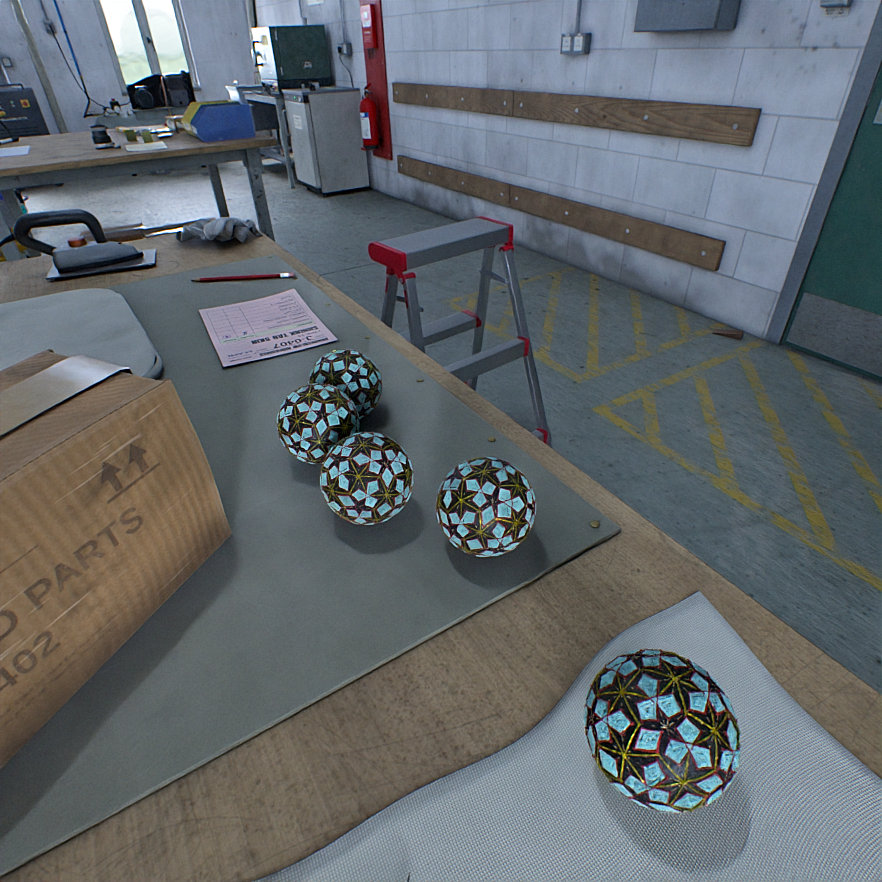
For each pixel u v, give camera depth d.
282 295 0.863
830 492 1.712
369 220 4.502
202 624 0.377
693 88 2.463
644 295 3.046
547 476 0.495
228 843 0.276
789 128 2.193
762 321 2.553
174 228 2.654
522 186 3.626
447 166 4.268
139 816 0.287
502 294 3.115
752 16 2.170
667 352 2.494
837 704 0.324
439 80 3.995
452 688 0.339
